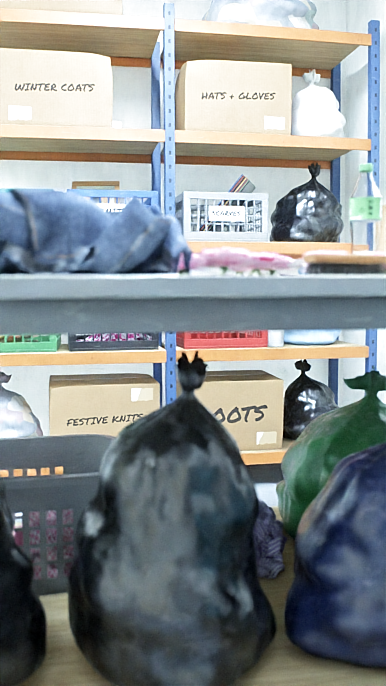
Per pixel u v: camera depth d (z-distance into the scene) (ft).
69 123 8.282
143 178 9.896
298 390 9.516
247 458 8.912
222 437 3.455
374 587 3.439
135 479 3.287
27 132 8.072
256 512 3.418
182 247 3.092
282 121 8.755
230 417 8.947
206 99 8.577
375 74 8.831
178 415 3.428
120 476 3.302
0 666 3.216
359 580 3.469
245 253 3.264
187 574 3.177
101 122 8.365
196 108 8.573
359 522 3.478
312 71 9.570
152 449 3.330
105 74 8.325
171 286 2.786
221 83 8.587
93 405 8.599
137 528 3.249
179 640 3.115
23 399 8.984
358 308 3.083
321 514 3.771
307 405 9.402
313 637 3.590
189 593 3.134
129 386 8.683
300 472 5.148
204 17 9.053
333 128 8.970
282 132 8.772
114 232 2.907
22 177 9.578
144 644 3.195
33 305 2.814
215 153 9.709
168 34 8.294
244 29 8.456
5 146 9.108
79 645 3.519
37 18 7.985
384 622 3.382
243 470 3.415
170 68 8.331
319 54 9.491
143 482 3.300
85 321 2.859
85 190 8.328
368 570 3.452
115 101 9.733
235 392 8.938
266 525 4.856
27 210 2.764
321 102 9.064
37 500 4.274
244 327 2.990
